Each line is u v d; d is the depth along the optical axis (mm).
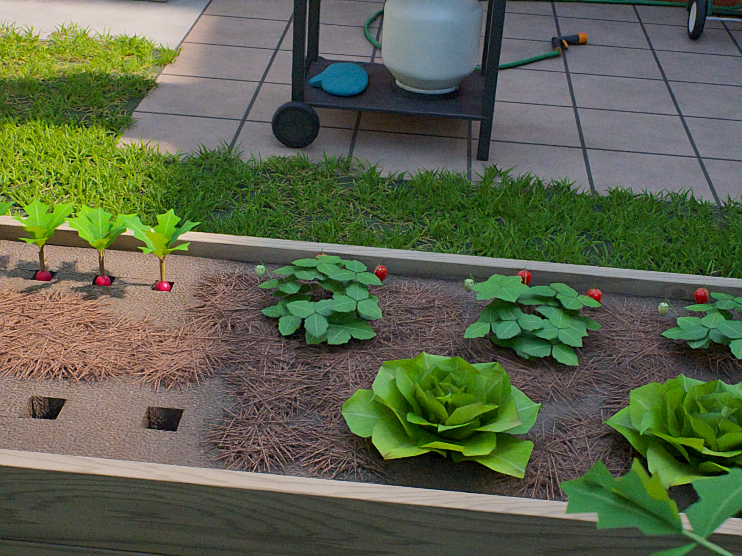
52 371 2033
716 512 460
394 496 1732
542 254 3004
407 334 2186
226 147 3579
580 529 1720
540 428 1965
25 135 3459
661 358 2167
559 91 4189
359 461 1848
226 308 2222
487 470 1860
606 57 4560
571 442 1932
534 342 2118
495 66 3450
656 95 4209
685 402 1853
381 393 1861
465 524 1732
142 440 1877
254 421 1914
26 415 1953
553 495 1799
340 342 2110
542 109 4020
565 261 3047
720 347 2210
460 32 3494
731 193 3489
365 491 1738
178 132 3661
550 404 2028
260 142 3628
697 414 1799
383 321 2226
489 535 1739
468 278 2399
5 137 3531
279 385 2018
